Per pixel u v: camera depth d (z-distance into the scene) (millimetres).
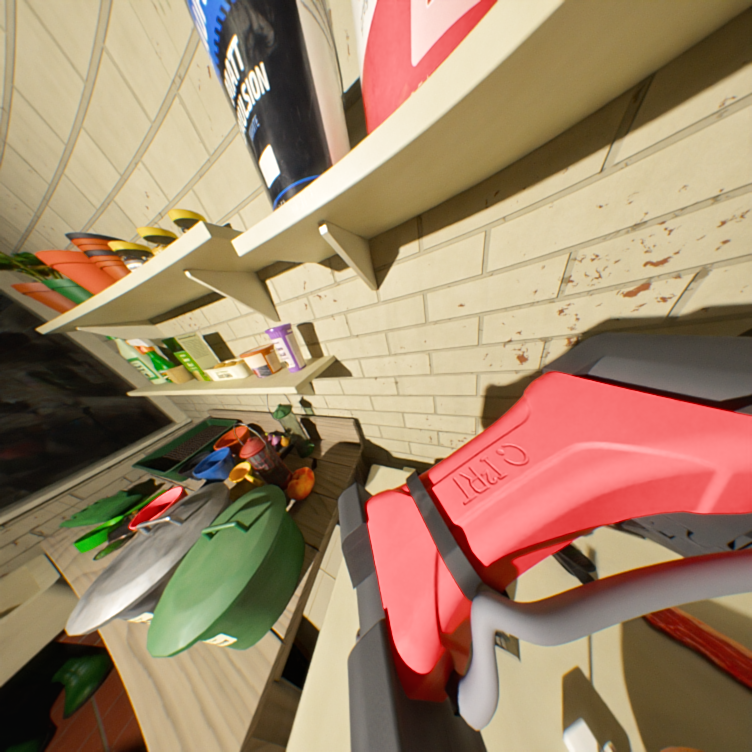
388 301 422
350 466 649
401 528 107
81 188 603
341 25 279
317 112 213
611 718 293
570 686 306
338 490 581
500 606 75
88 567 638
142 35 374
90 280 578
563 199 272
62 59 447
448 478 112
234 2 187
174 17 346
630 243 275
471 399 472
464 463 114
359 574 140
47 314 1104
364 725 75
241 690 353
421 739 76
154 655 293
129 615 383
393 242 361
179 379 793
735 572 87
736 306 282
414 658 79
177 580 342
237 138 381
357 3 182
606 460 89
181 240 311
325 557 937
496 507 94
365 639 86
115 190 561
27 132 570
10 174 677
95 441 2537
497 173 278
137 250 535
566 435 99
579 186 264
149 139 452
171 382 879
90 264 568
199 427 1118
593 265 291
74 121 503
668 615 335
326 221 235
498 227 301
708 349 103
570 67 163
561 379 121
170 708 371
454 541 90
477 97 145
